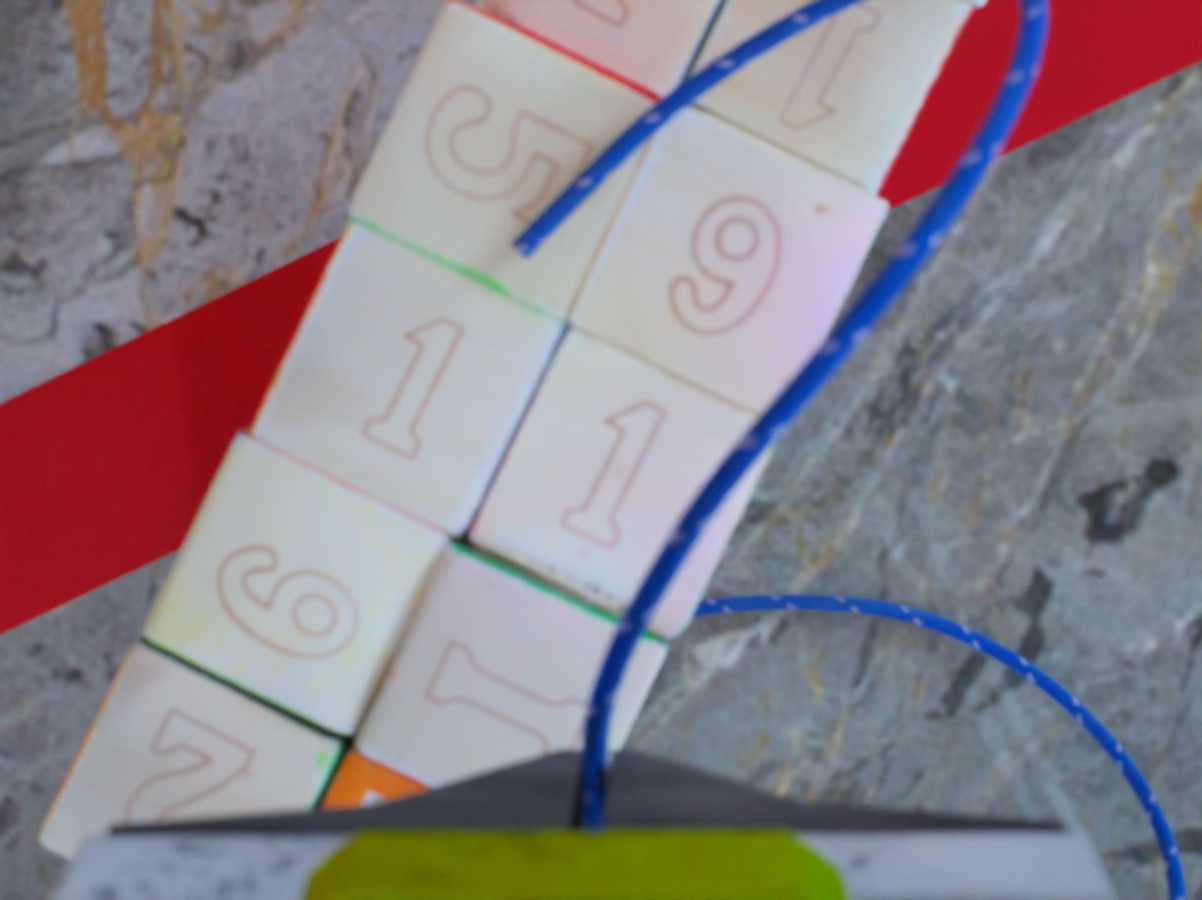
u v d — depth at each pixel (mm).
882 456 412
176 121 410
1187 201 404
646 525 293
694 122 286
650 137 286
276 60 408
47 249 414
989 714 417
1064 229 405
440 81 286
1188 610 413
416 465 293
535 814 196
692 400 290
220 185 411
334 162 410
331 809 200
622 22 314
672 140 286
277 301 413
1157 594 413
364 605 296
